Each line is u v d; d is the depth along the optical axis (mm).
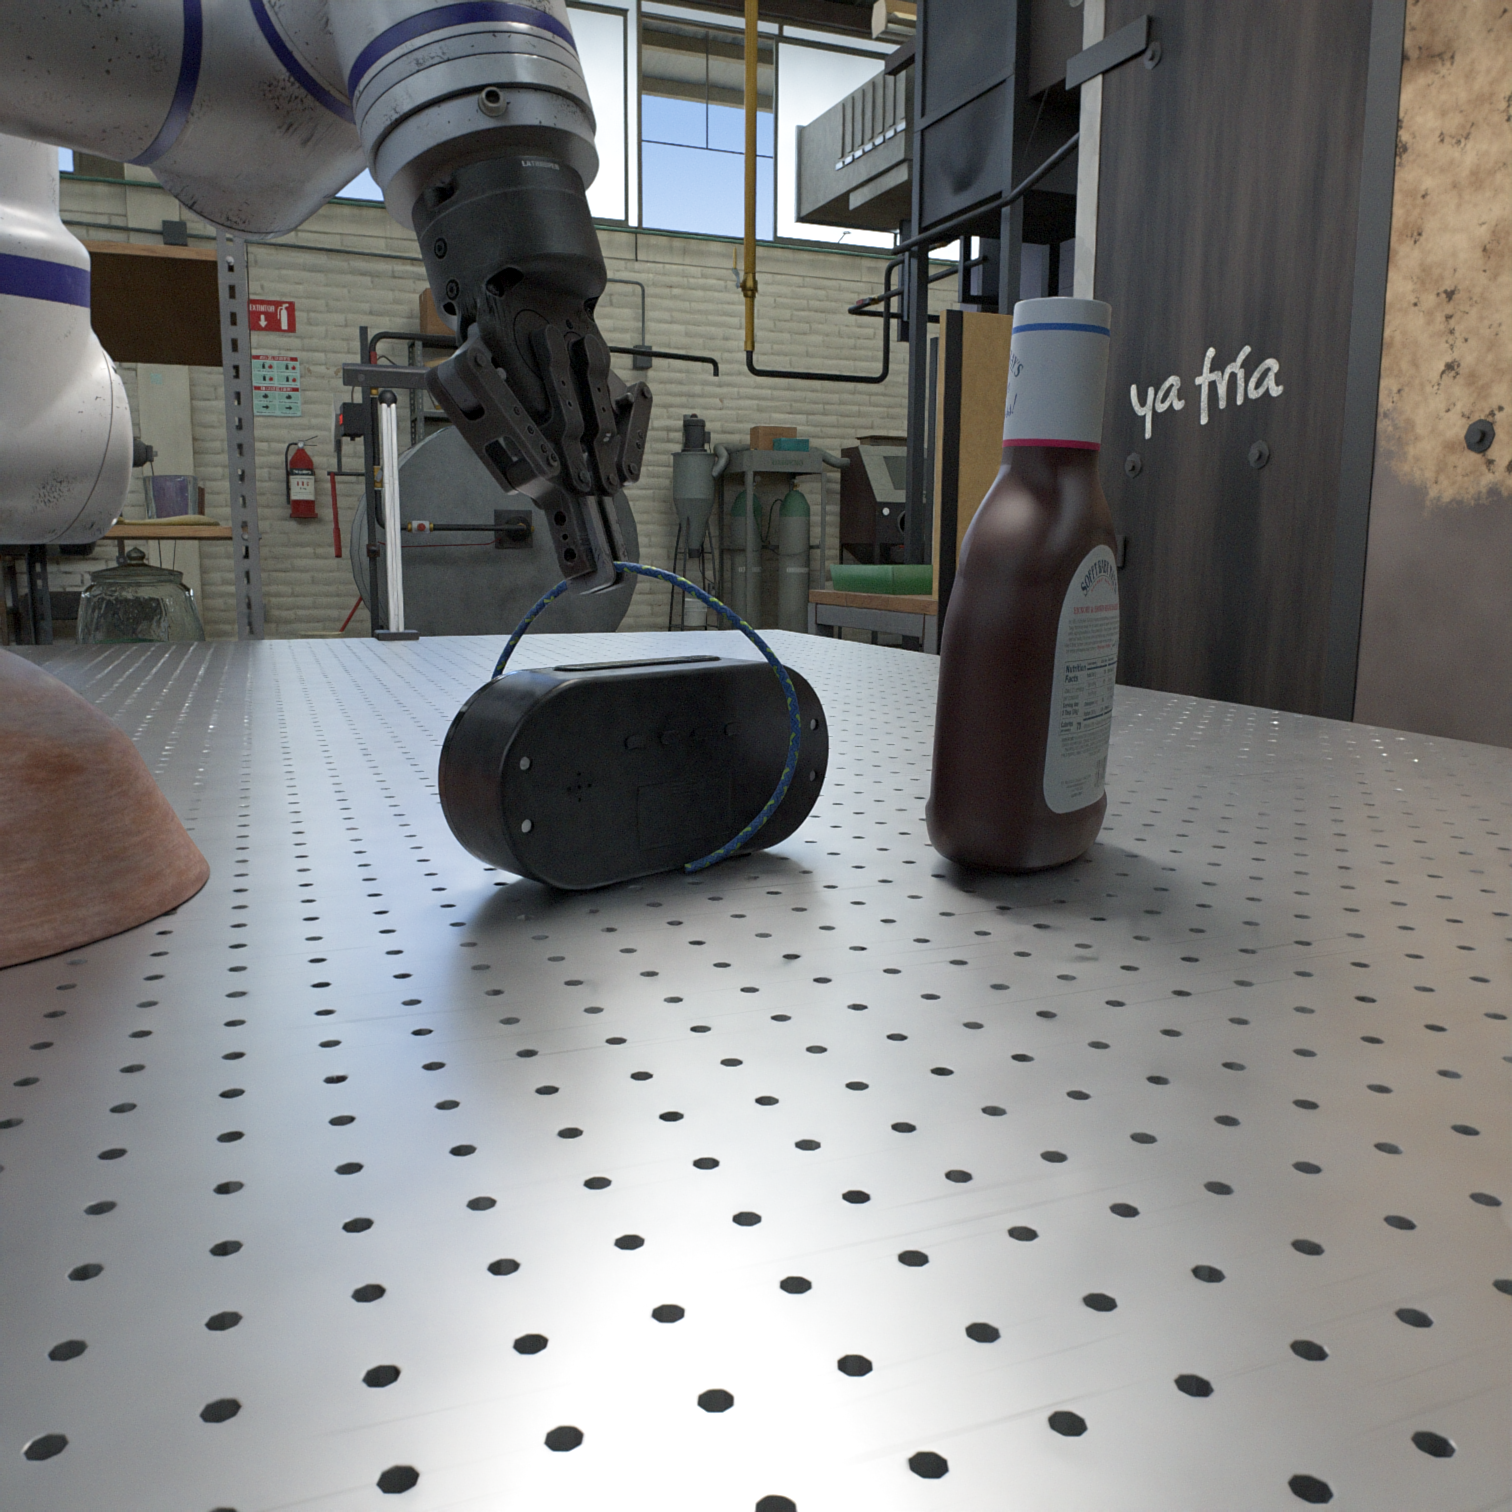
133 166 7634
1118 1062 337
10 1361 209
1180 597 1555
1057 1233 252
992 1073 329
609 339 8958
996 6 3224
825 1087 320
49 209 855
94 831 448
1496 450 1150
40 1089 315
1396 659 1266
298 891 499
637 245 8924
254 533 1893
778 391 9503
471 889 504
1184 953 429
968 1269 239
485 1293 230
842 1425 196
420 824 622
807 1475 185
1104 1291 232
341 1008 373
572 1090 318
